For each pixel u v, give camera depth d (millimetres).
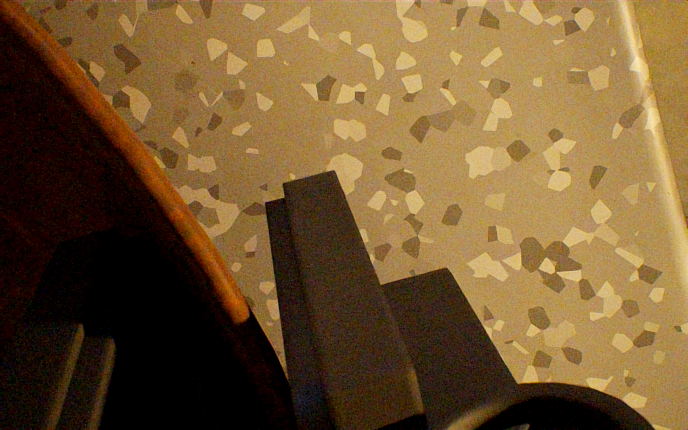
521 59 102
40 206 104
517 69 102
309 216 72
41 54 56
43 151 89
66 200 96
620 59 100
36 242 113
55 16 107
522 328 110
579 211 106
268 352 60
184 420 80
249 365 61
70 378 58
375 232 109
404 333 67
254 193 110
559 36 101
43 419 52
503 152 105
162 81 108
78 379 58
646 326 108
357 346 51
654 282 107
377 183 108
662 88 976
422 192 107
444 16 102
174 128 109
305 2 103
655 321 108
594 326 109
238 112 107
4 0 55
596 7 99
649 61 971
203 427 89
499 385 58
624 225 105
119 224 86
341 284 59
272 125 107
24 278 115
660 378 110
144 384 69
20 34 55
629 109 102
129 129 59
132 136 58
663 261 106
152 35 106
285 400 60
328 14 103
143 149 58
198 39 106
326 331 54
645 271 106
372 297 56
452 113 104
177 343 87
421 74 104
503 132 104
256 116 107
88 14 107
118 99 109
